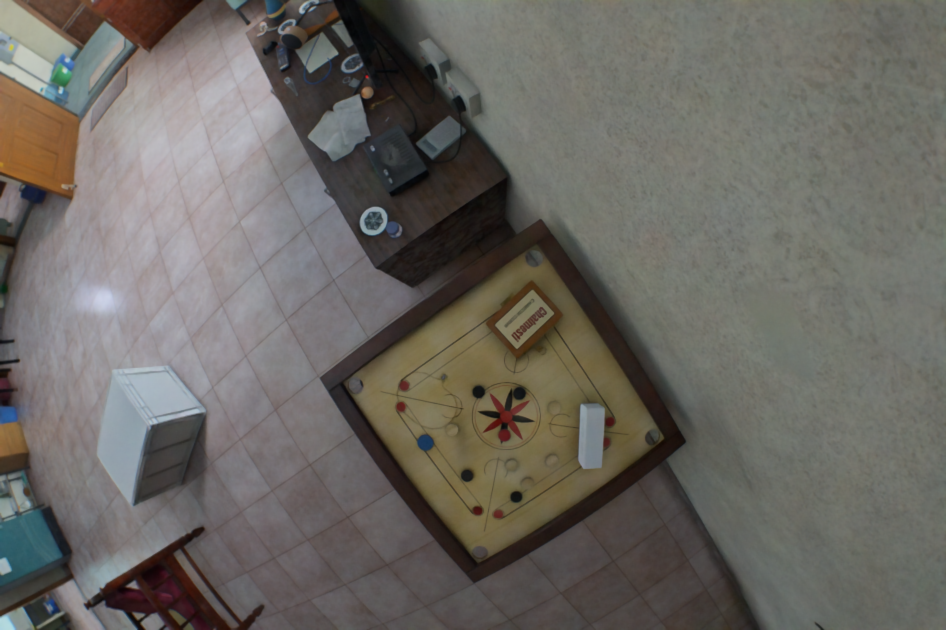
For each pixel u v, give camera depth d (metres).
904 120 0.110
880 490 0.267
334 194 1.016
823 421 0.355
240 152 1.584
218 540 1.508
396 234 0.998
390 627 1.497
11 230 1.588
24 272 1.567
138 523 1.502
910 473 0.209
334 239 1.566
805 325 0.323
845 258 0.228
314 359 1.547
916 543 0.196
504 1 0.425
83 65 1.657
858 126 0.150
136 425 1.111
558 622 1.500
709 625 1.492
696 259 0.471
